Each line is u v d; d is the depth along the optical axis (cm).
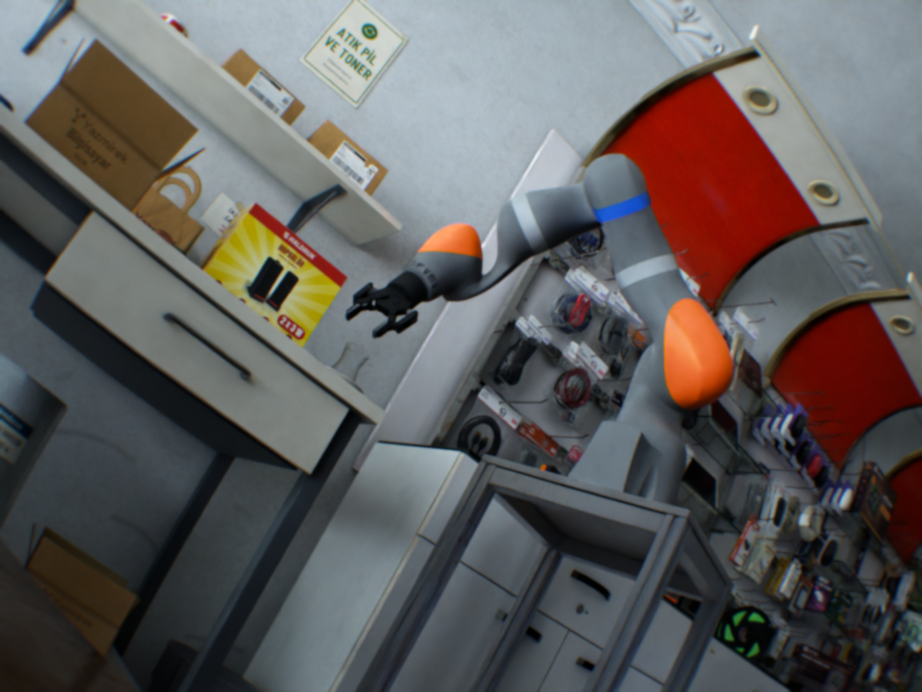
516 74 241.4
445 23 226.8
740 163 259.2
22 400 129.1
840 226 259.4
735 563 268.8
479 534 171.8
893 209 312.6
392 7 216.4
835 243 340.6
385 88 214.7
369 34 211.8
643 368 165.3
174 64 167.8
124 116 123.6
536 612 180.2
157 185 165.3
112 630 128.7
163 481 177.6
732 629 248.8
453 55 228.0
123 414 172.8
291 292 145.5
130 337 117.7
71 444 165.2
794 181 254.4
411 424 214.1
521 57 242.9
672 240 272.6
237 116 176.6
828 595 314.3
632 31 273.9
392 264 214.6
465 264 173.9
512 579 176.5
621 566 164.3
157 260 121.6
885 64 249.9
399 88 217.2
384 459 194.9
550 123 248.5
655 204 266.8
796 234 273.8
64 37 162.5
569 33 255.5
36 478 159.8
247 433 134.1
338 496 203.4
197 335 120.2
